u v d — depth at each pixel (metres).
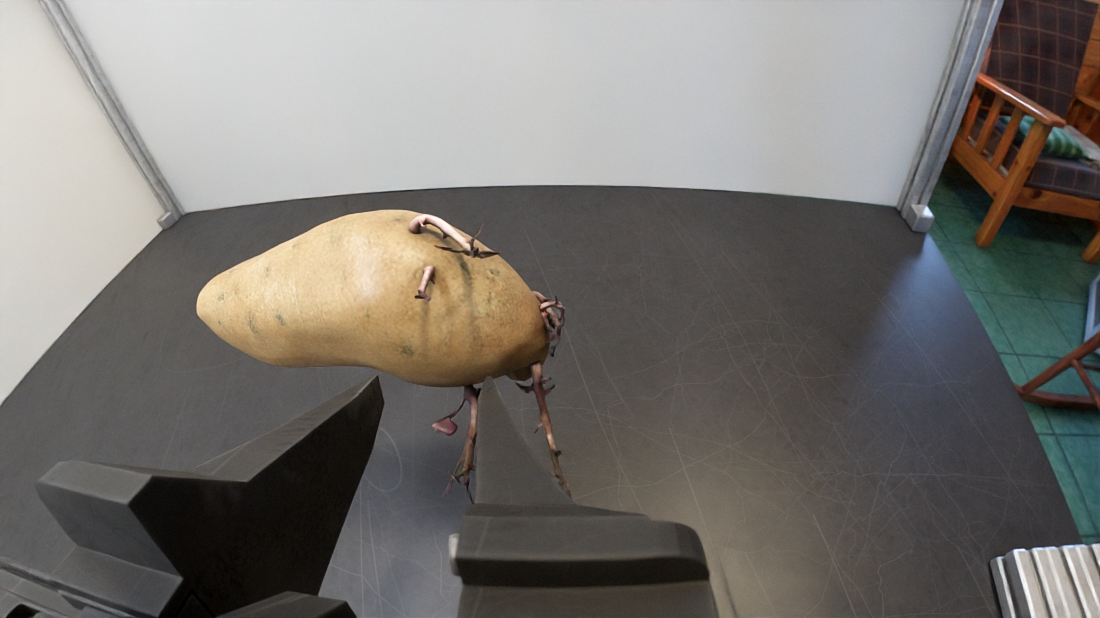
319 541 0.091
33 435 0.272
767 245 0.326
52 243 0.359
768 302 0.285
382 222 0.117
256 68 0.361
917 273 0.287
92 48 0.347
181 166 0.471
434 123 0.388
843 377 0.237
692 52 0.301
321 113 0.394
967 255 1.411
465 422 0.250
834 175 0.345
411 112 0.383
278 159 0.444
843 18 0.251
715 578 0.176
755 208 0.361
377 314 0.112
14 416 0.292
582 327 0.290
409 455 0.239
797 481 0.200
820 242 0.323
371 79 0.362
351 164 0.437
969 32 0.213
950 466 0.186
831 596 0.159
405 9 0.310
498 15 0.306
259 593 0.070
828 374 0.240
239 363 0.304
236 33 0.333
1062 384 0.958
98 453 0.254
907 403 0.217
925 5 0.223
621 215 0.372
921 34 0.239
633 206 0.379
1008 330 1.137
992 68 1.337
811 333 0.263
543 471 0.078
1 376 0.308
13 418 0.290
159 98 0.395
